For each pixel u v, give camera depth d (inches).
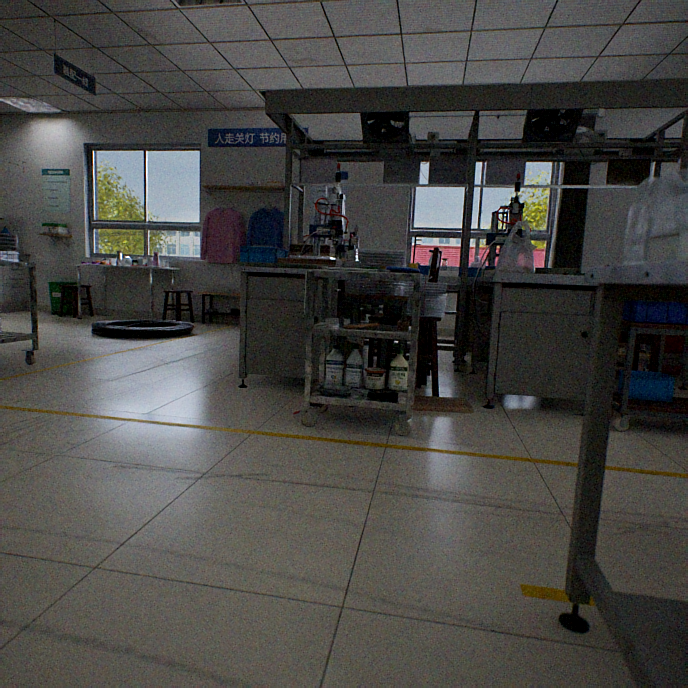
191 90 235.05
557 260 239.47
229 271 272.29
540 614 42.74
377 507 61.42
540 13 155.76
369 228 255.82
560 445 88.19
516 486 69.54
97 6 162.62
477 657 37.55
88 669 34.93
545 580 47.69
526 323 108.49
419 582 46.55
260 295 119.55
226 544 51.67
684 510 64.16
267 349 120.02
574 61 188.16
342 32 173.30
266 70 208.46
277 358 119.83
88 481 65.41
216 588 44.44
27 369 133.06
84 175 281.81
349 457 78.06
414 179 160.74
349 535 54.50
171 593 43.50
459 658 37.38
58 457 73.12
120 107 264.16
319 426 93.43
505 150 175.63
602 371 38.28
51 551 49.11
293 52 190.14
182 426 89.97
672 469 78.65
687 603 33.37
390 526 56.84
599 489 39.36
